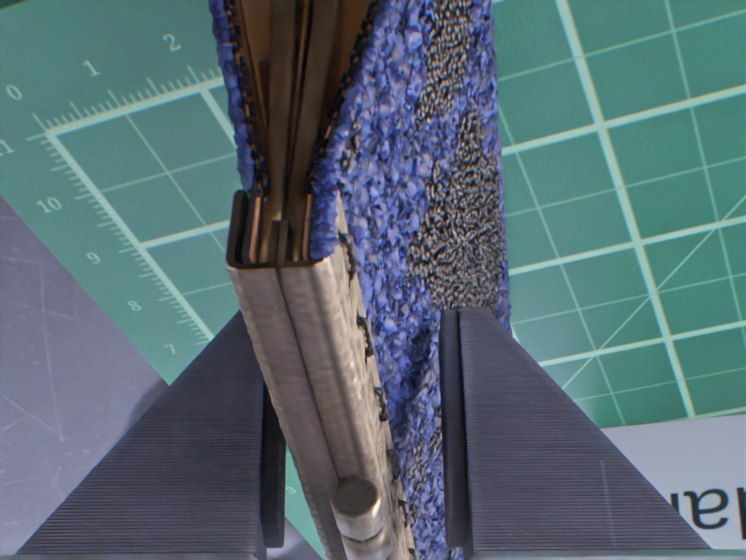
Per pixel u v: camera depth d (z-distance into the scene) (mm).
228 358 135
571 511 126
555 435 131
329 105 115
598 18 168
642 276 211
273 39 110
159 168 193
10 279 221
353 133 107
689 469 239
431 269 139
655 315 219
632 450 244
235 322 138
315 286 98
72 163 193
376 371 122
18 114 185
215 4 111
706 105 179
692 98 179
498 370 135
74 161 193
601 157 189
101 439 263
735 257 206
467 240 156
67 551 123
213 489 127
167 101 182
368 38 107
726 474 237
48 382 247
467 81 141
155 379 245
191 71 177
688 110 180
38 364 242
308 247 97
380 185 115
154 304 221
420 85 121
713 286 212
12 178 196
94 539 123
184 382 133
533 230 202
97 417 256
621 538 124
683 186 193
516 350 136
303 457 119
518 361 136
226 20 110
